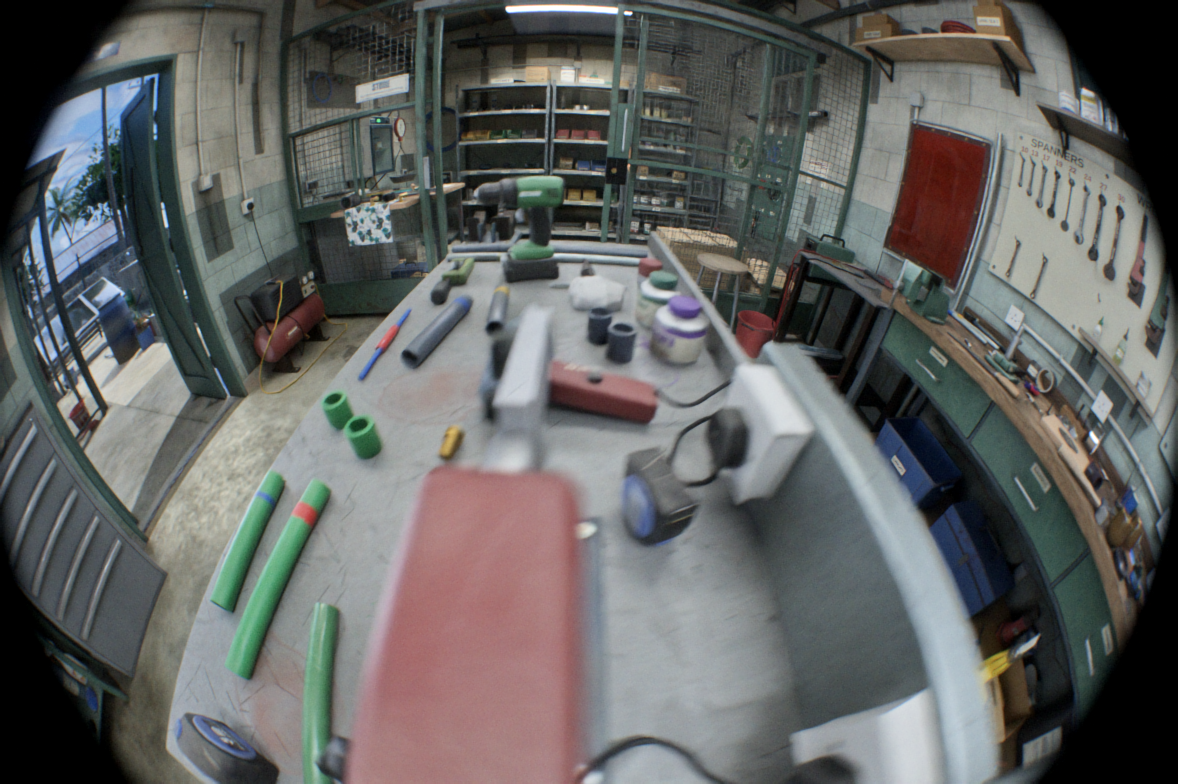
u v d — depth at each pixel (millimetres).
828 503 208
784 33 1174
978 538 724
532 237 733
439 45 1335
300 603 212
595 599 250
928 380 881
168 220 899
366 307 2407
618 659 218
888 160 1397
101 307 1368
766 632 228
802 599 214
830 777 74
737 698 187
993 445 583
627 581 270
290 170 1677
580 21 2831
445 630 88
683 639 230
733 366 474
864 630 143
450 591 98
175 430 1335
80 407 930
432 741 60
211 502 1060
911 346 963
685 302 503
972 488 988
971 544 721
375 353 495
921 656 94
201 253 1142
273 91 1220
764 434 250
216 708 103
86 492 347
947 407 789
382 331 572
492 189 636
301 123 1632
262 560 232
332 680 170
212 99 778
